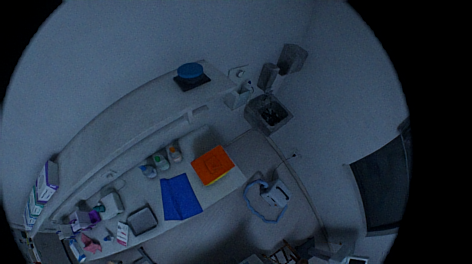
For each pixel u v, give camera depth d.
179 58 0.441
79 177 0.322
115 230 0.751
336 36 0.269
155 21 0.247
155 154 0.961
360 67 0.247
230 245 1.455
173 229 1.548
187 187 0.872
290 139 1.485
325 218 1.269
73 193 0.617
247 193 1.696
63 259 0.838
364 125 0.451
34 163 0.232
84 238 0.684
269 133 1.063
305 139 1.240
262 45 0.556
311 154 1.241
